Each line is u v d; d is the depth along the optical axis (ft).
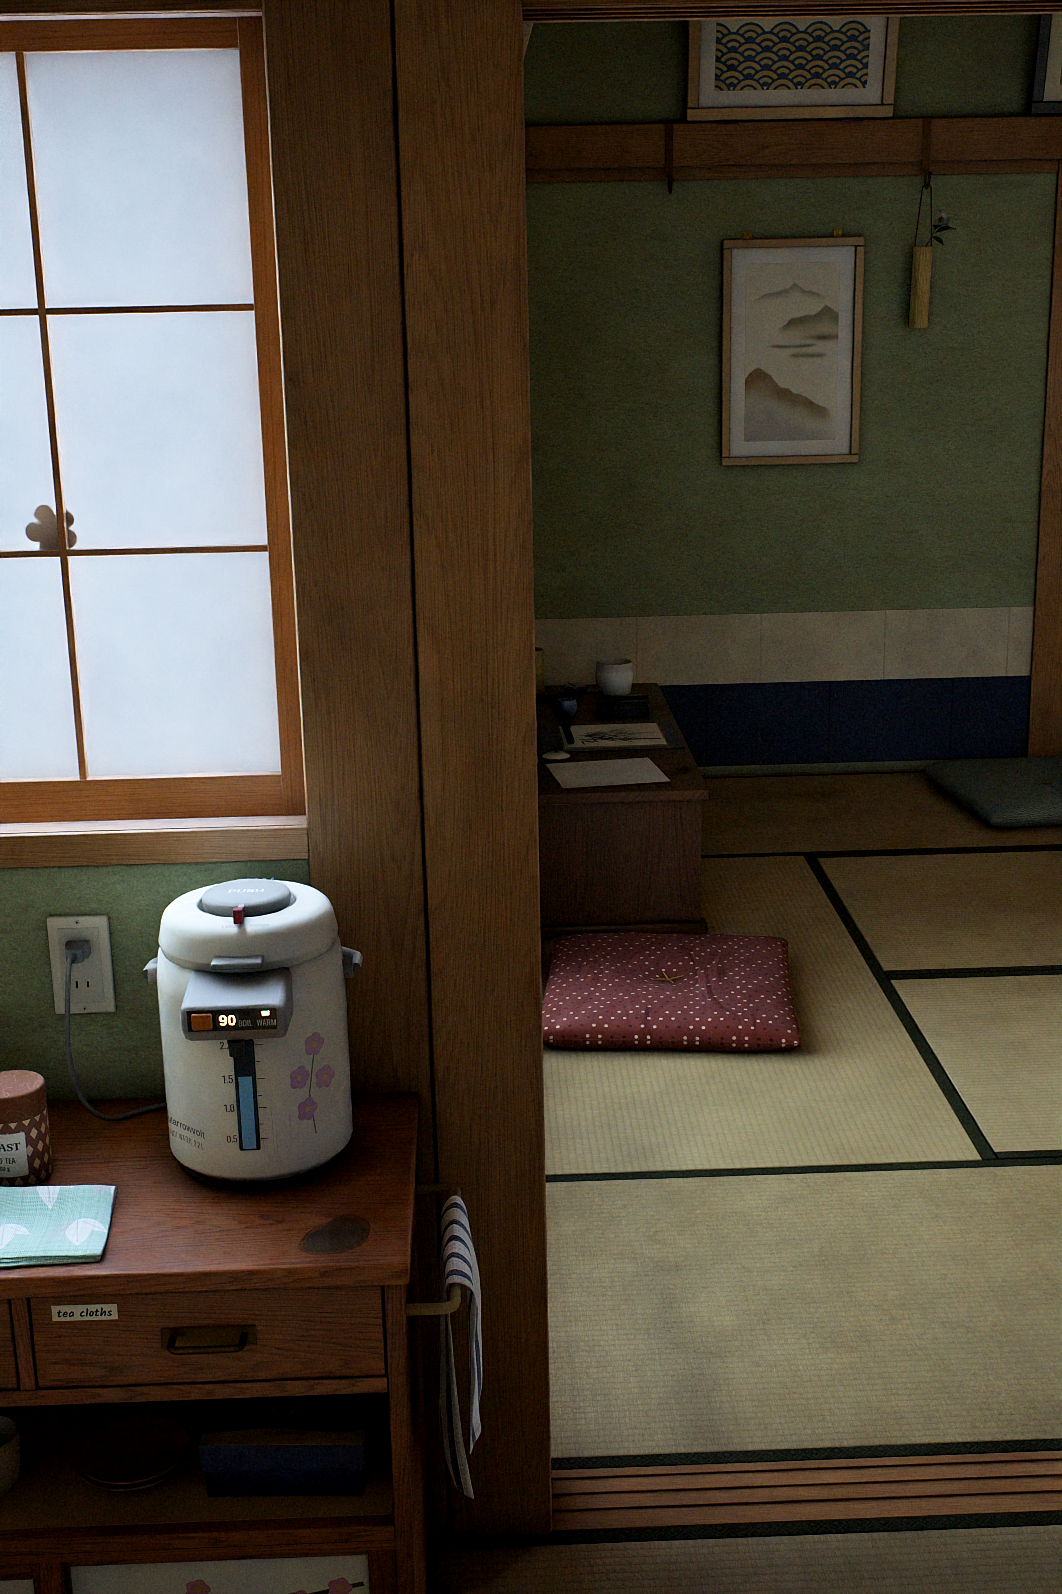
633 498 19.292
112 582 7.078
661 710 17.643
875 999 13.871
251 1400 6.818
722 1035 12.904
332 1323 6.244
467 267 6.613
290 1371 6.288
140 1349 6.246
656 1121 11.950
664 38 18.104
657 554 19.457
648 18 6.786
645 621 19.639
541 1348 7.792
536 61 18.121
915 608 19.704
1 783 7.220
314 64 6.415
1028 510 19.465
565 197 18.469
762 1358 9.318
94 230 6.734
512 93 6.462
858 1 6.456
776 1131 11.775
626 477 19.231
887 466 19.292
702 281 18.731
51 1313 6.198
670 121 18.311
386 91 6.446
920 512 19.432
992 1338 9.450
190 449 6.954
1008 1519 8.080
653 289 18.735
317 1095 6.657
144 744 7.252
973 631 19.789
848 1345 9.415
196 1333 6.232
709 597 19.598
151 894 7.240
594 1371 9.238
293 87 6.432
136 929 7.277
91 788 7.238
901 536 19.493
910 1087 12.367
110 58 6.581
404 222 6.565
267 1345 6.258
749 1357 9.329
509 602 6.941
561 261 18.632
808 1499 8.241
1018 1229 10.514
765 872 16.858
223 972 6.447
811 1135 11.711
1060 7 6.719
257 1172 6.623
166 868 7.214
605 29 18.064
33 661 7.149
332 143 6.486
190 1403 7.189
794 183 18.507
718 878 16.719
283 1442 6.567
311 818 7.139
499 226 6.579
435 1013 7.372
